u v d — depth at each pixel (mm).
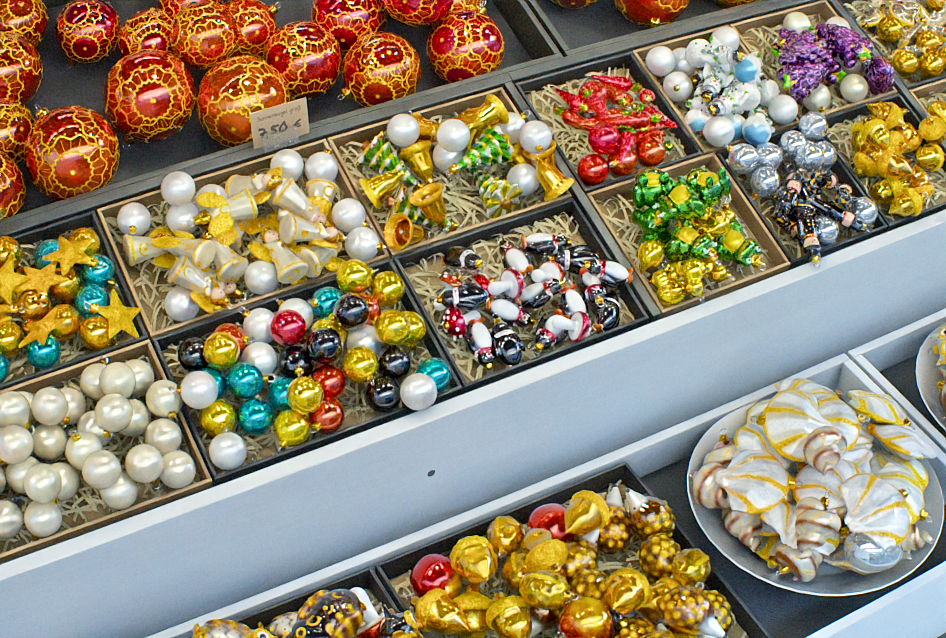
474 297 1128
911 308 1326
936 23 1418
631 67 1325
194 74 1277
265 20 1254
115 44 1246
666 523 1110
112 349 1076
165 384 1040
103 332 1067
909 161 1301
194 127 1245
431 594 1052
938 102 1345
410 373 1119
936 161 1300
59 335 1069
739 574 1138
